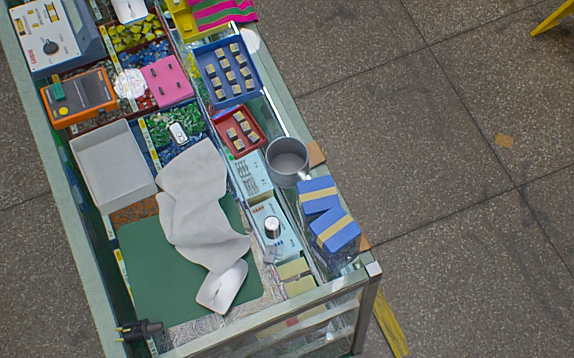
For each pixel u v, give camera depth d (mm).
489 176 2470
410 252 2368
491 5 2755
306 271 1332
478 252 2361
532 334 2251
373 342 2253
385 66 2661
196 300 1324
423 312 2286
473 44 2687
